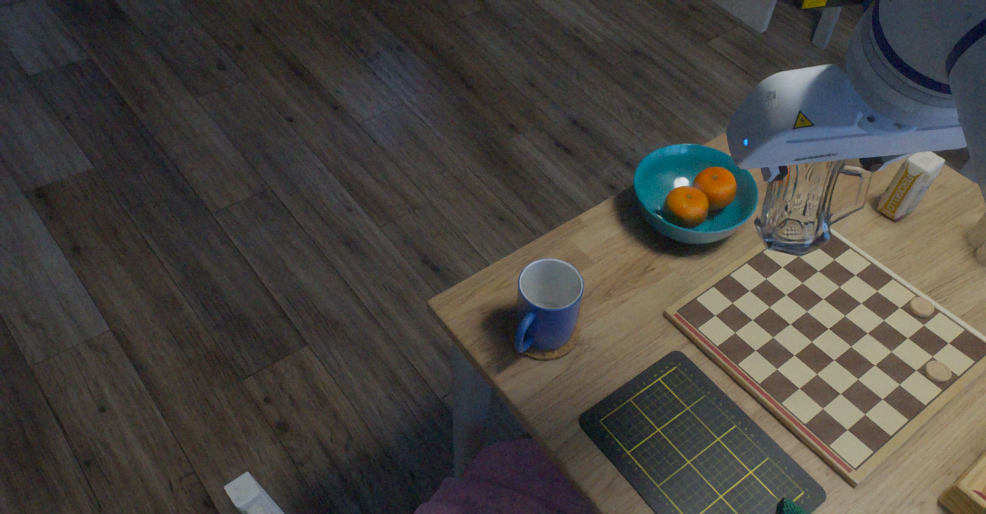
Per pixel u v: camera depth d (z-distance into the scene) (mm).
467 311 1095
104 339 1902
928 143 680
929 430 1026
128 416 1789
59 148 2259
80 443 1748
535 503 1155
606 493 948
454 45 2648
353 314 1977
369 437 1781
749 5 2754
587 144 2397
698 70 2635
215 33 2604
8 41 2508
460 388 1240
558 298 1085
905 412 1027
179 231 2107
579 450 979
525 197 2251
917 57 535
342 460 1746
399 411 1823
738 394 1040
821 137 648
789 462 984
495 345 1064
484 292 1116
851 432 1005
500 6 2792
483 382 1222
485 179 2285
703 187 1174
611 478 959
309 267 2059
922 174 1166
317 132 2362
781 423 1018
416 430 1797
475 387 1216
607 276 1145
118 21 2604
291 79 2496
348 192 2225
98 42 2536
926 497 973
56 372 1847
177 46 2553
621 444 984
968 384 1059
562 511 1162
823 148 660
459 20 2731
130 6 2653
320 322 1958
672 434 997
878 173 1302
